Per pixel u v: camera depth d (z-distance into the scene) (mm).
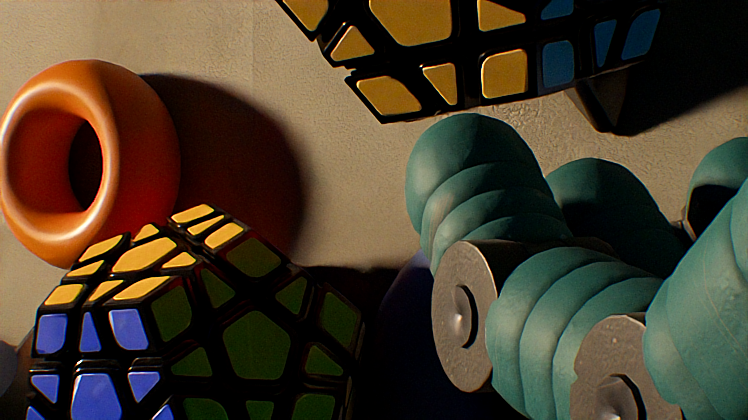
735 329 89
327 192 337
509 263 123
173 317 279
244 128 350
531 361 114
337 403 288
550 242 128
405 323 298
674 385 95
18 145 362
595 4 236
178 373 275
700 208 152
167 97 363
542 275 118
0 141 363
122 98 345
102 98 344
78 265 311
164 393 276
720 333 90
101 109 344
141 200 344
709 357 92
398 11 234
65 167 374
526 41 230
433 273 135
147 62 366
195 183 358
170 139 351
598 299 110
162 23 363
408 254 325
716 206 150
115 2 372
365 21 239
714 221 94
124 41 371
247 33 349
